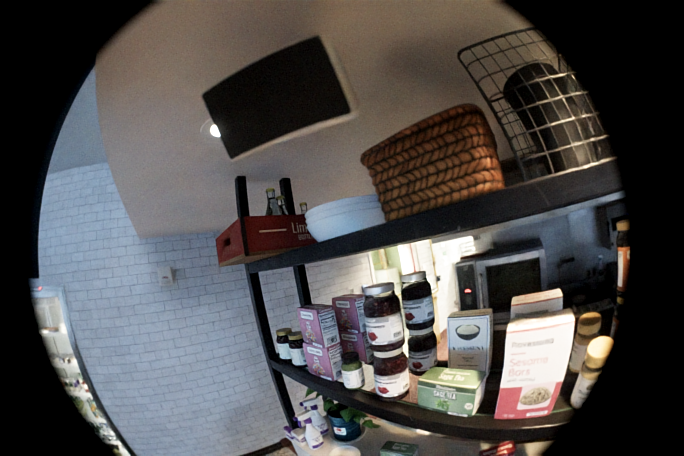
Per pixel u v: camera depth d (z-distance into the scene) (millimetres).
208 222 1516
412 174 345
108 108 256
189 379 1431
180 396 1323
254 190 1127
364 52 365
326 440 767
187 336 1534
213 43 255
